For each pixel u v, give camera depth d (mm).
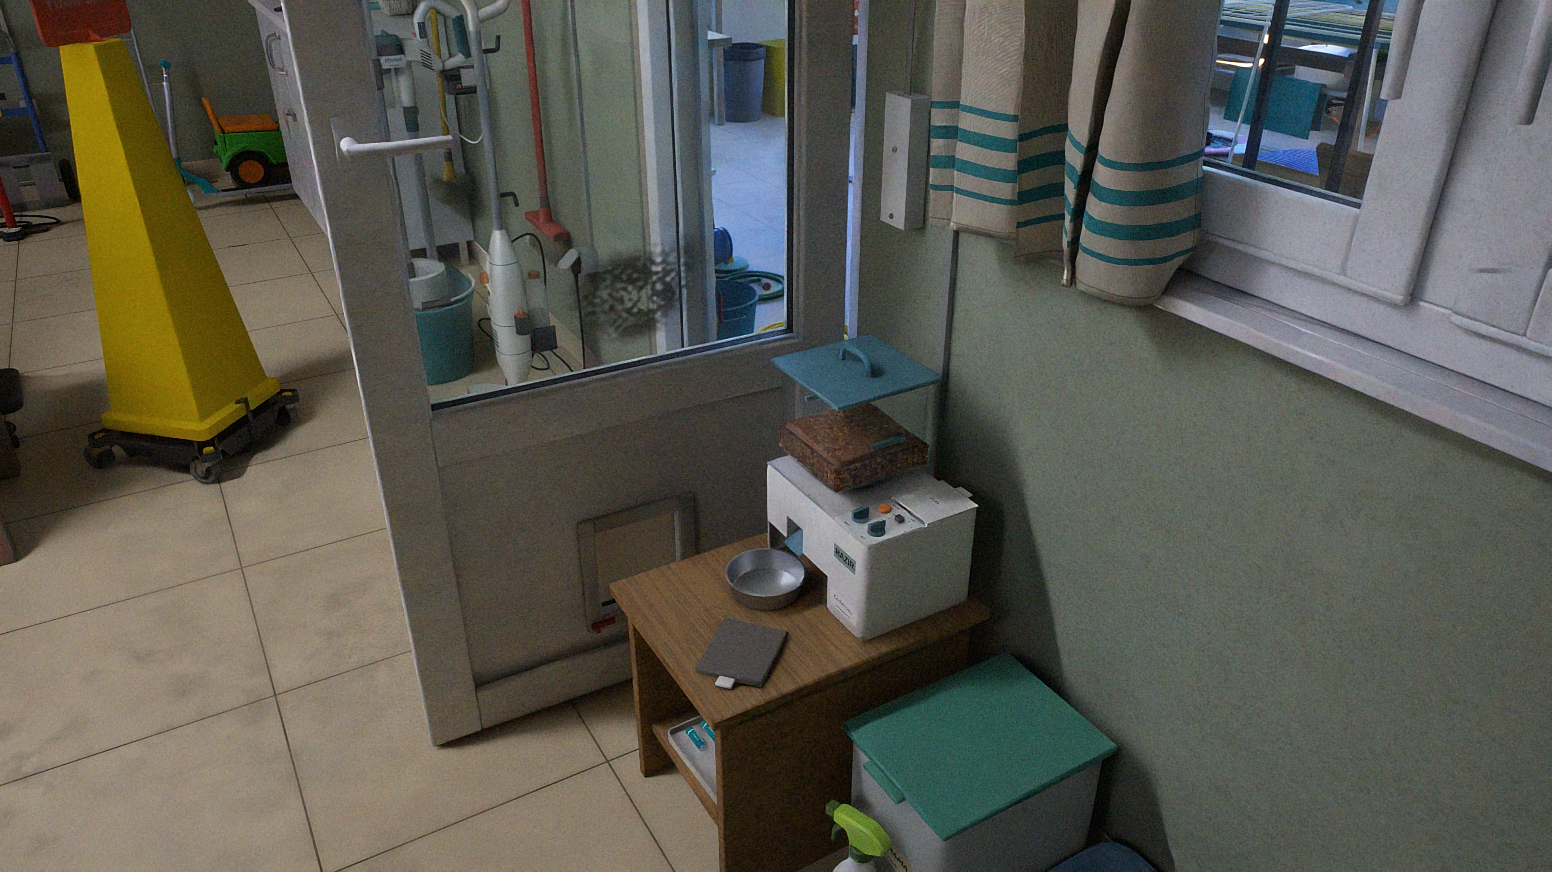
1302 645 1279
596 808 1835
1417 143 1037
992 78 1359
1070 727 1564
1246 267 1256
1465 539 1077
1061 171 1342
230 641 2218
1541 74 880
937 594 1628
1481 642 1088
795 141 1805
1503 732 1091
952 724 1569
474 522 1822
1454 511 1080
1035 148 1318
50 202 4831
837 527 1567
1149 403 1395
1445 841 1177
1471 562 1078
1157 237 1214
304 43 1386
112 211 2548
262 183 5018
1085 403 1496
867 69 1745
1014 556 1718
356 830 1794
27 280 4048
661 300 1818
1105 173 1196
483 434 1736
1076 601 1614
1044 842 1544
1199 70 1139
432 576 1798
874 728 1562
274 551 2500
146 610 2308
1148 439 1411
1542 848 1085
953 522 1581
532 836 1783
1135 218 1204
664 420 1920
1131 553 1489
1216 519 1345
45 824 1805
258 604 2326
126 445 2782
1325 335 1160
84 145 2499
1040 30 1243
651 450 1933
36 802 1847
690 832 1790
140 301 2626
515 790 1869
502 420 1742
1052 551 1634
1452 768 1149
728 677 1517
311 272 4122
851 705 1620
